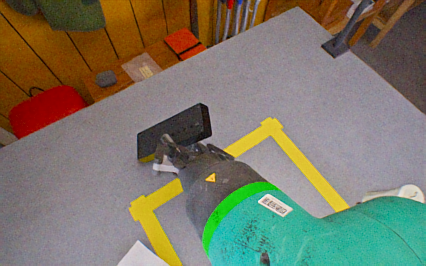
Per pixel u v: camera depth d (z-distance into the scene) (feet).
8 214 1.691
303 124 2.069
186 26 4.440
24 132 3.305
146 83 2.196
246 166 0.922
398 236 0.632
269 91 2.202
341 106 2.158
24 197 1.743
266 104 2.142
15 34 2.966
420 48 6.454
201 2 4.210
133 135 1.975
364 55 6.285
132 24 3.774
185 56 4.022
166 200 1.765
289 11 2.661
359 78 2.298
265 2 5.187
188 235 1.671
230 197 0.754
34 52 3.275
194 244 1.648
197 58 2.338
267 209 0.683
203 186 0.852
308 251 0.561
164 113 2.071
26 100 3.498
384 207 0.748
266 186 0.787
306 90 2.220
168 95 2.149
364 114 2.131
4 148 1.893
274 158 1.930
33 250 1.602
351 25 2.153
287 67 2.327
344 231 0.629
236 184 0.799
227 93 2.178
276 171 1.885
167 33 4.335
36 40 3.156
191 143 1.378
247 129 2.031
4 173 1.811
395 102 2.195
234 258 0.637
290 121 2.077
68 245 1.621
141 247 1.585
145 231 1.672
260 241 0.614
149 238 1.654
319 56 2.399
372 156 1.964
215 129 2.022
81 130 1.979
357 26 6.731
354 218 0.690
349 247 0.578
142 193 1.781
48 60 3.455
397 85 5.906
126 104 2.096
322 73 2.310
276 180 1.855
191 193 0.883
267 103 2.147
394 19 5.617
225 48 2.404
